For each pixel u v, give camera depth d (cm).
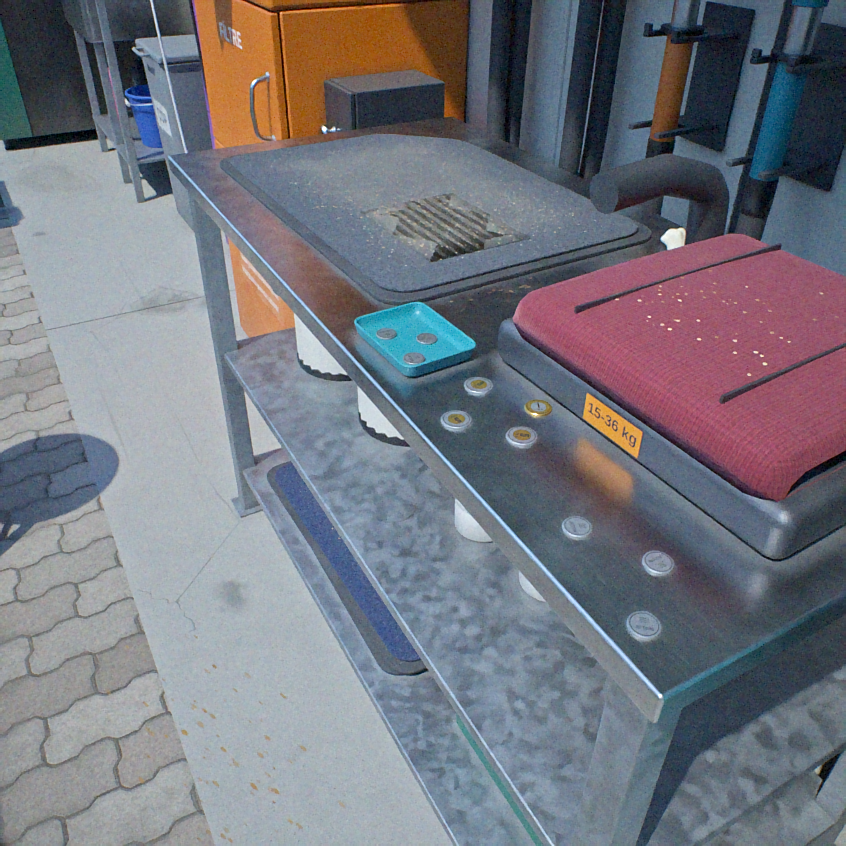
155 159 331.4
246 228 110.7
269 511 162.9
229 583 162.5
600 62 133.9
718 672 52.0
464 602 105.0
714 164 125.8
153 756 131.2
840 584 57.7
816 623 56.6
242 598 159.3
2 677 143.3
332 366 146.9
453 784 115.6
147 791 126.3
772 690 94.6
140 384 222.5
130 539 172.4
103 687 141.9
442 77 176.6
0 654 147.3
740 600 56.3
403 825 122.5
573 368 71.5
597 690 94.2
